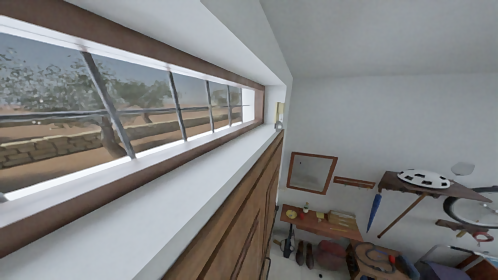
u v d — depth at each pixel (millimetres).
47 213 140
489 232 1090
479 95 795
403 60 570
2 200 161
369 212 1343
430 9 263
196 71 296
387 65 648
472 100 812
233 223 263
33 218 133
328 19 301
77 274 111
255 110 854
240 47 235
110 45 164
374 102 959
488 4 247
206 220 201
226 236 237
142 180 225
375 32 351
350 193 1319
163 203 189
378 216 1332
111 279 109
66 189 169
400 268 1269
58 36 138
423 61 578
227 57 290
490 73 748
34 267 115
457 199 986
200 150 350
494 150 876
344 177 1263
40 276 110
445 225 1154
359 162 1167
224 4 161
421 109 899
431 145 965
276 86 793
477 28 324
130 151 279
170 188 222
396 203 1221
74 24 137
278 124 582
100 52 184
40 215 136
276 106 543
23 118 171
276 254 1679
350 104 1008
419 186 905
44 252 127
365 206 1329
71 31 136
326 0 245
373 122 1012
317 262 1593
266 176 511
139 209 178
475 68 669
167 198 199
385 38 382
